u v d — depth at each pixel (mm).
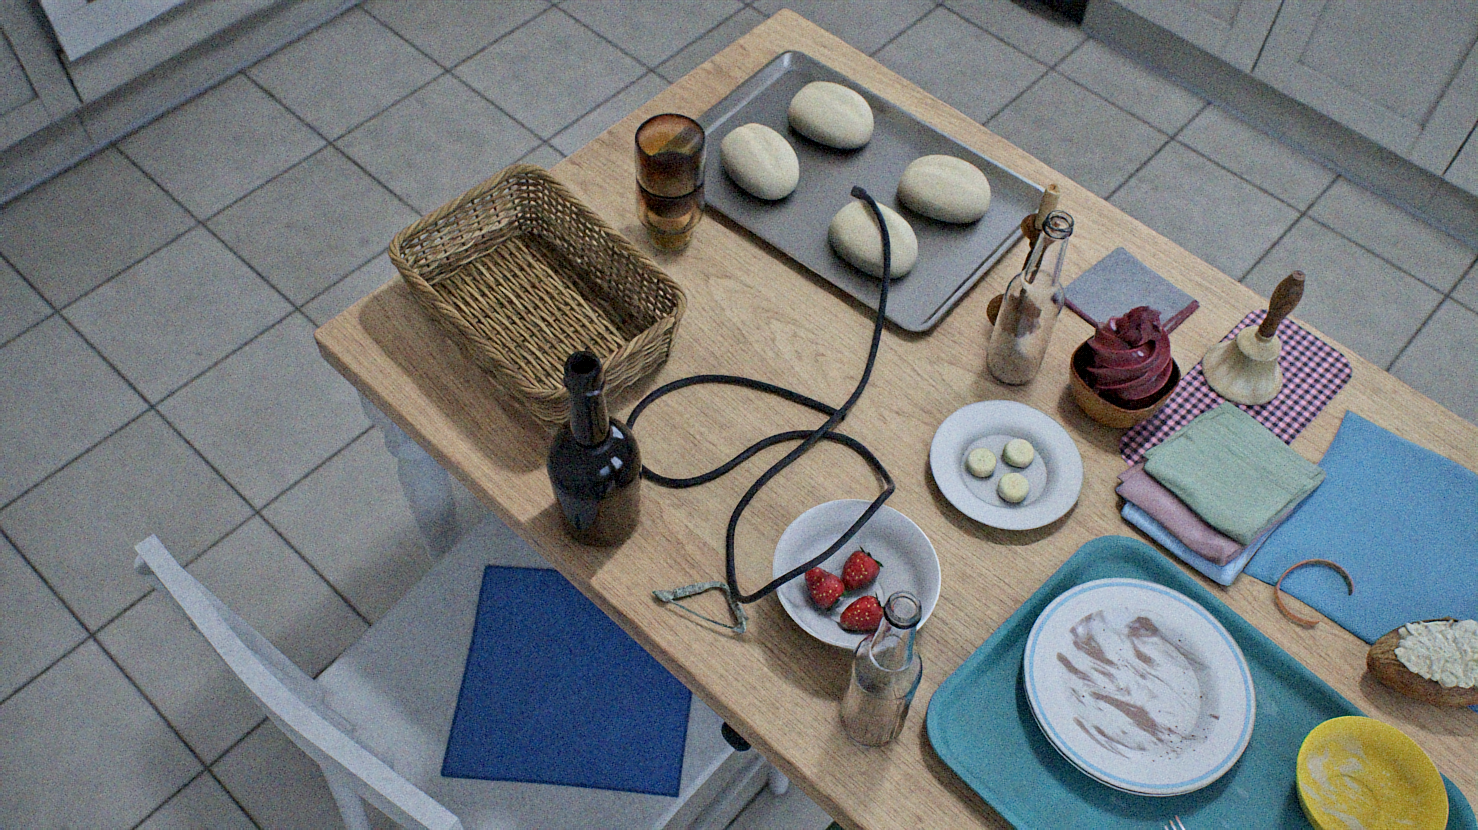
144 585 2036
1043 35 2839
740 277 1426
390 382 1334
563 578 1551
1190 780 1087
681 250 1446
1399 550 1251
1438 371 2341
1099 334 1276
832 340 1380
